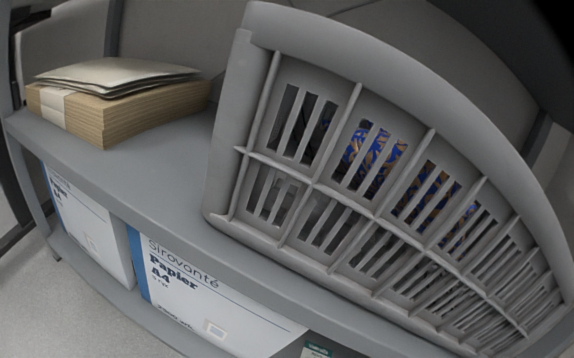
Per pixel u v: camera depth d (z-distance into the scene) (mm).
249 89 112
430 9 160
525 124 156
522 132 170
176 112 333
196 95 349
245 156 137
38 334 446
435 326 150
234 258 185
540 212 53
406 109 81
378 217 124
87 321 531
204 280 322
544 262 62
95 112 214
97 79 223
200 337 489
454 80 219
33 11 225
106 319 555
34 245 617
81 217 415
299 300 172
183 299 398
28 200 425
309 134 119
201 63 410
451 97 65
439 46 198
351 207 126
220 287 314
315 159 126
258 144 136
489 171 70
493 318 110
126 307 487
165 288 407
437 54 210
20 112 287
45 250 623
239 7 304
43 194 775
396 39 234
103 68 274
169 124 323
